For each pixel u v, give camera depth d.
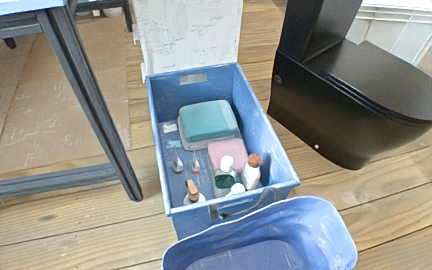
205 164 1.054
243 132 1.107
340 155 1.015
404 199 0.959
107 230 0.886
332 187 0.995
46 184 0.751
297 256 0.831
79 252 0.837
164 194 0.678
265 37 1.678
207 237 0.649
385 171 1.040
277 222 0.754
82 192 0.977
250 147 1.051
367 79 0.792
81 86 0.528
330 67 0.828
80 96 0.535
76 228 0.888
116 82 1.380
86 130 1.168
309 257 0.747
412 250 0.837
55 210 0.928
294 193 0.980
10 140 1.128
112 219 0.912
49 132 1.159
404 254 0.830
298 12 0.782
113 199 0.961
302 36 0.817
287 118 1.143
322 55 0.925
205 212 0.721
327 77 0.822
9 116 1.223
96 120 0.605
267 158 0.887
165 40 0.938
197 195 0.777
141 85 1.368
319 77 0.847
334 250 0.633
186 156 1.078
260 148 0.937
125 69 1.451
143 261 0.825
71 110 1.248
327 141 1.022
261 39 1.662
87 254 0.833
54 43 0.435
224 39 0.996
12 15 0.383
